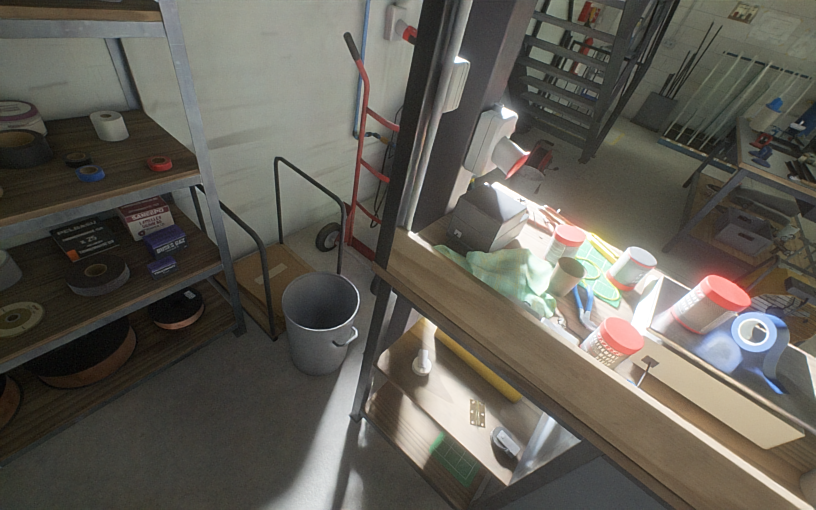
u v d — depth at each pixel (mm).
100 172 858
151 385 1347
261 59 1383
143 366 1279
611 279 903
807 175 2375
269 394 1412
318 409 1408
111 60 1039
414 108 536
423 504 1242
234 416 1327
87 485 1096
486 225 802
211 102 1328
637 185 3861
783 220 3271
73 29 642
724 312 617
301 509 1161
